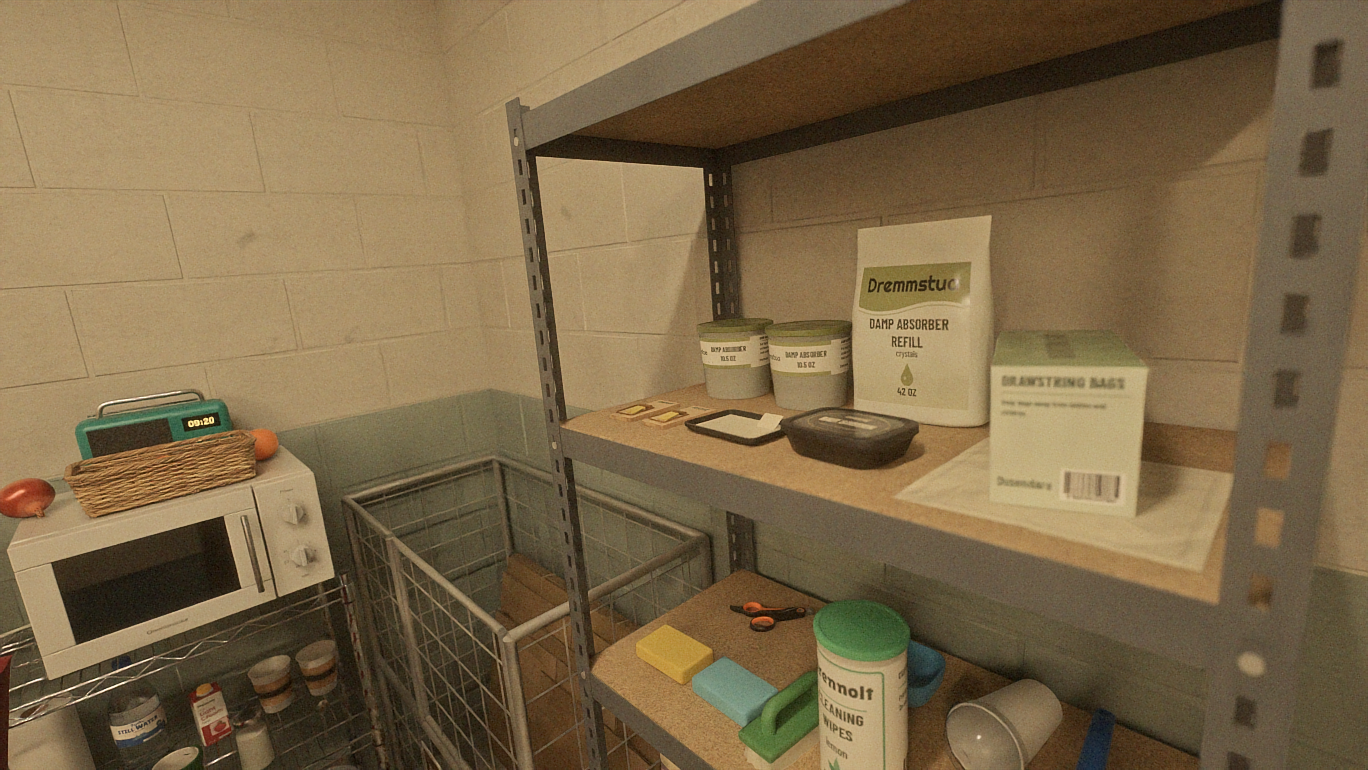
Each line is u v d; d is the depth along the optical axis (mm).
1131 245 676
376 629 1811
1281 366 304
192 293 1445
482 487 2003
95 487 1215
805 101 776
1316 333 293
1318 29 274
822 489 553
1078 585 395
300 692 1686
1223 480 503
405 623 1433
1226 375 638
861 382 775
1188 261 643
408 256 1774
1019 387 466
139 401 1398
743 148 1013
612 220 1346
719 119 837
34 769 1212
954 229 685
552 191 1498
